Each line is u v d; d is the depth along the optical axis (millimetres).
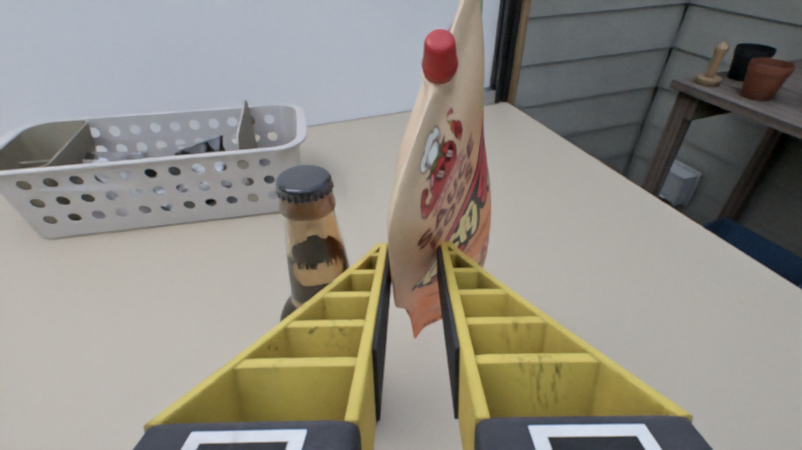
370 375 86
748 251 1399
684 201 1742
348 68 744
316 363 84
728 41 1477
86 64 604
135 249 501
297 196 199
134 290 448
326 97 759
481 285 125
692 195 1728
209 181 506
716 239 521
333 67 734
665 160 1203
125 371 371
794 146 1367
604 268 479
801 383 366
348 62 738
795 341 401
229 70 676
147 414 340
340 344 99
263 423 68
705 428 334
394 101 813
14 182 456
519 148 712
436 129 112
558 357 84
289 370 83
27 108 609
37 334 403
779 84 949
